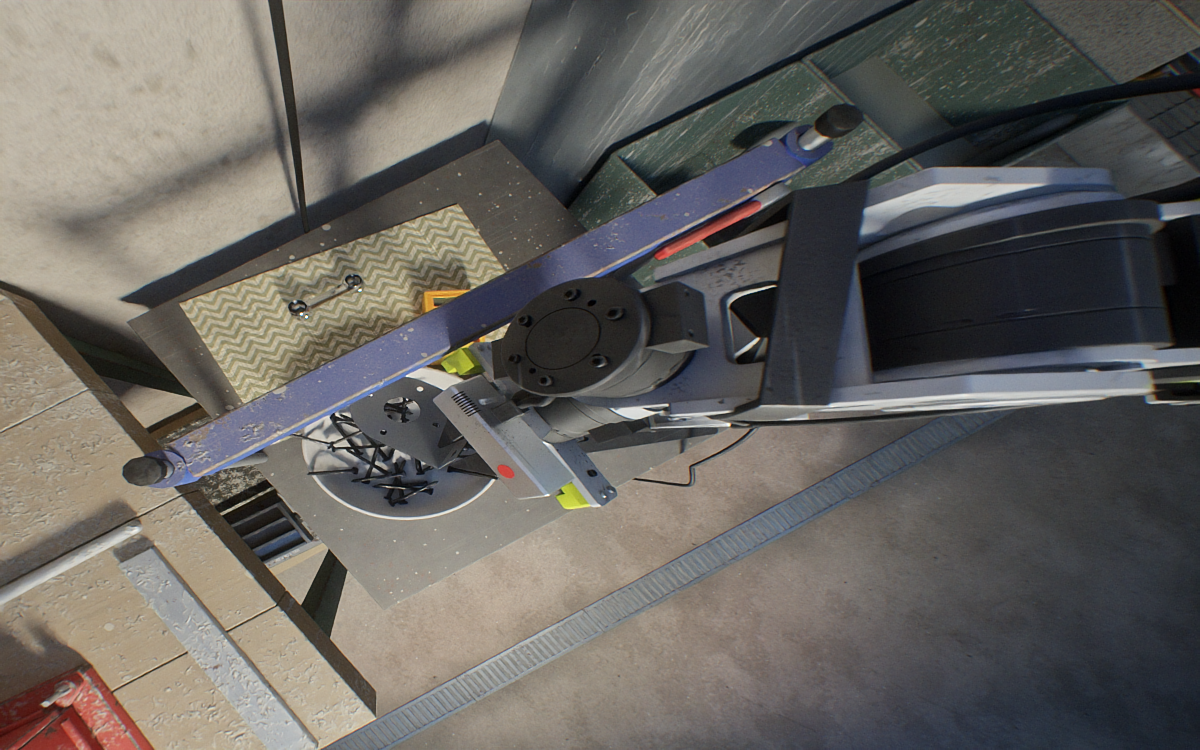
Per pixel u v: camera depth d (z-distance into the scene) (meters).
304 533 0.948
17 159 0.304
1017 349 0.098
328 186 0.503
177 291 0.557
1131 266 0.092
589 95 0.585
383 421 0.342
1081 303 0.093
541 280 0.268
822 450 1.224
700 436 0.476
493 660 1.177
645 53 0.555
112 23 0.256
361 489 0.460
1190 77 0.123
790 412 0.117
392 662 1.180
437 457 0.334
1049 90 0.826
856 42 0.818
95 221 0.388
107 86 0.287
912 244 0.111
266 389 0.478
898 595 1.194
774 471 1.219
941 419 1.226
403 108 0.441
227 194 0.436
